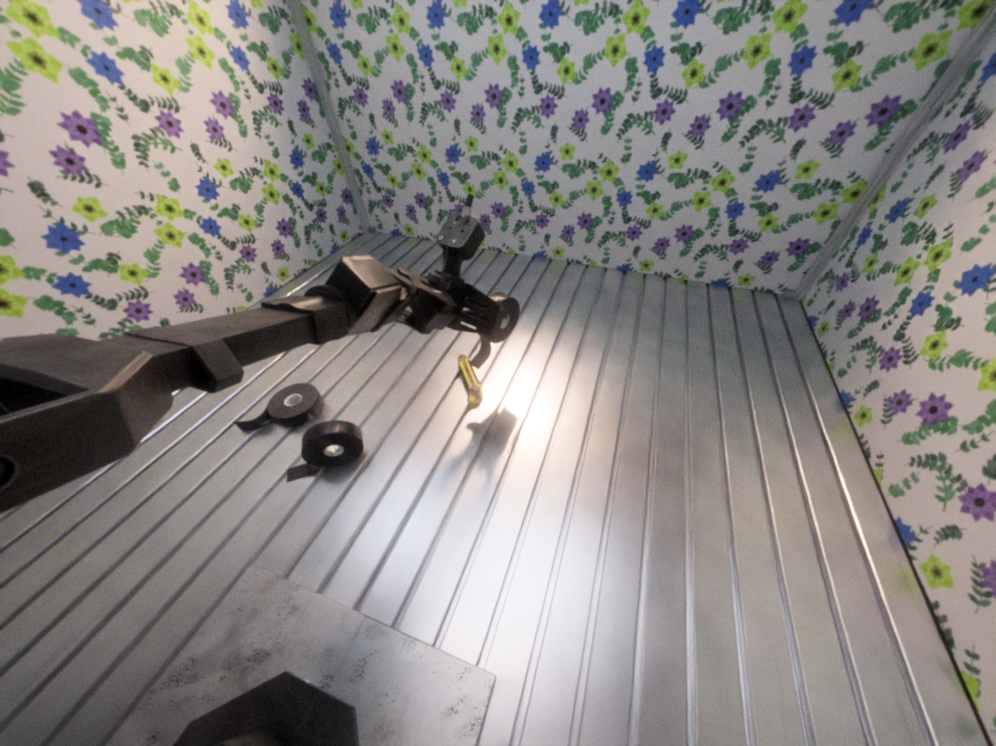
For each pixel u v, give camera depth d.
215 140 0.719
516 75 0.759
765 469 0.543
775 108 0.666
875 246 0.658
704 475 0.536
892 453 0.516
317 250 1.013
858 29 0.574
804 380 0.686
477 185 0.953
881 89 0.609
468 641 0.394
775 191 0.751
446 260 0.422
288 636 0.390
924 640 0.394
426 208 1.053
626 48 0.675
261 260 0.865
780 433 0.590
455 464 0.552
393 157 0.977
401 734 0.336
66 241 0.563
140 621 0.410
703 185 0.785
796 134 0.681
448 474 0.539
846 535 0.473
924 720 0.353
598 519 0.489
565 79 0.737
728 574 0.440
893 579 0.437
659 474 0.538
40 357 0.135
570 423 0.607
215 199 0.743
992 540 0.375
